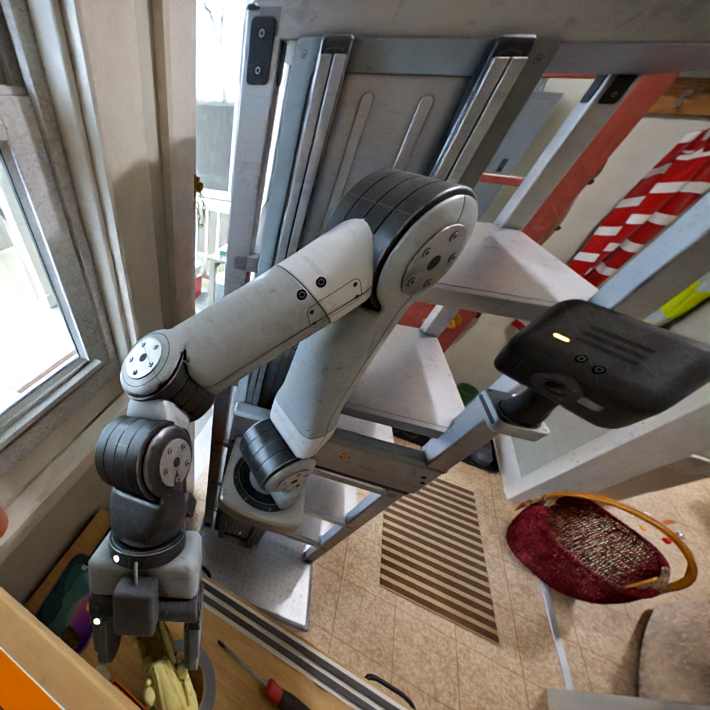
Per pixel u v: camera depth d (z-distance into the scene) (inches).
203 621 21.65
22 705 4.57
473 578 55.00
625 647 48.80
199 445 73.59
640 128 40.83
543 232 36.38
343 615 50.54
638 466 49.55
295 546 52.87
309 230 14.96
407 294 9.47
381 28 10.03
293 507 21.29
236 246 16.79
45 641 5.98
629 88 16.62
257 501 21.18
